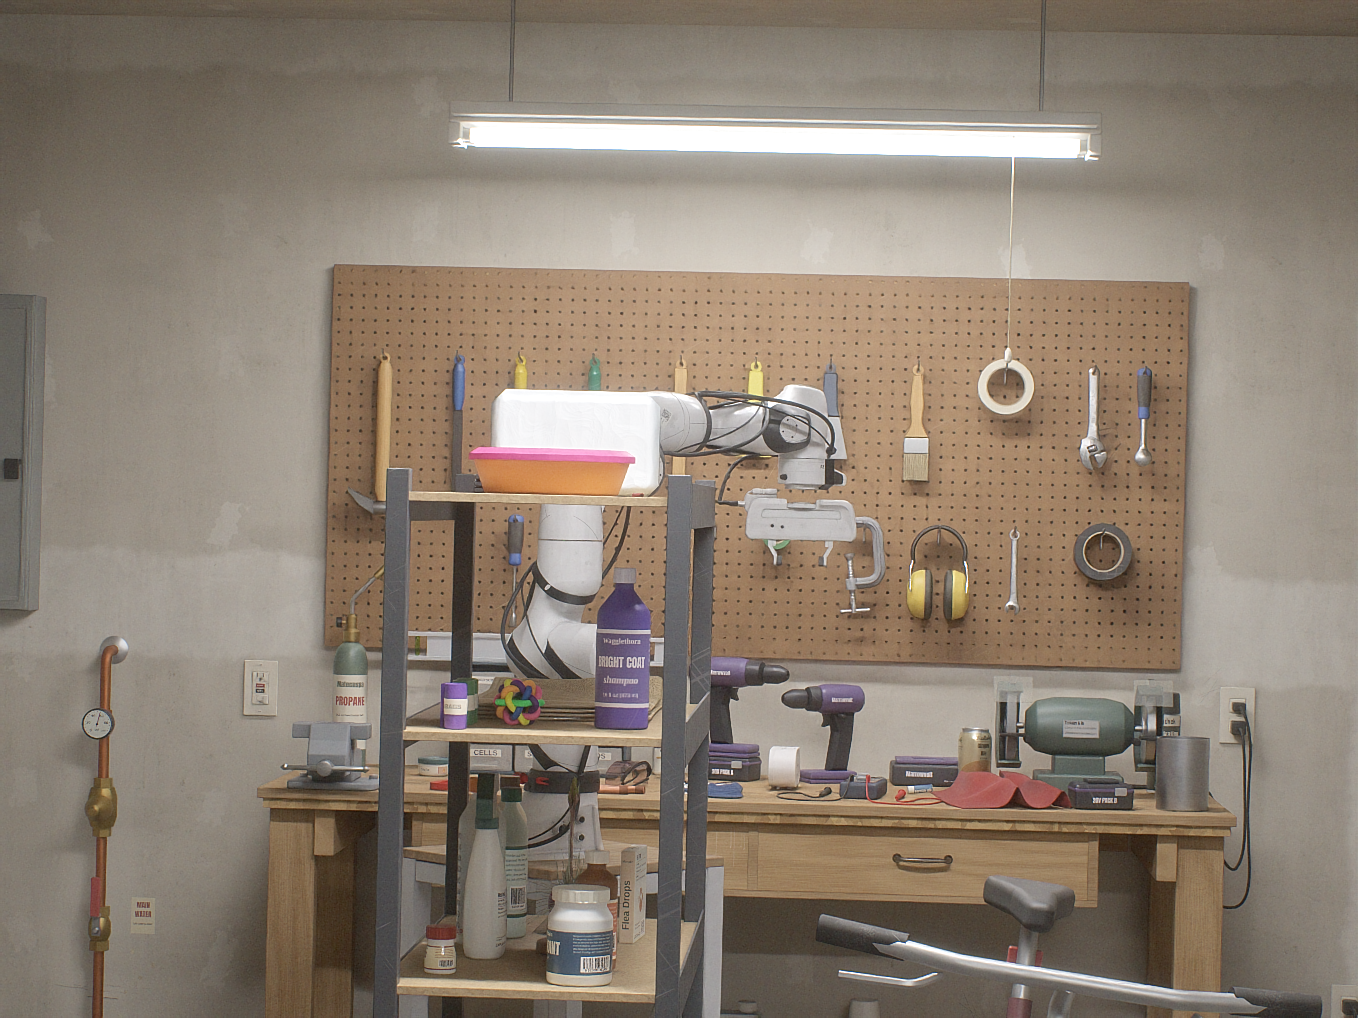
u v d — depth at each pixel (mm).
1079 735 6254
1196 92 6570
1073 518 6557
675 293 6600
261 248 6671
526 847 4655
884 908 6602
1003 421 6590
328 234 6664
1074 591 6556
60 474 6693
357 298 6635
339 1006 6592
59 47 6694
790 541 6613
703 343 6597
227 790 6674
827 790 6183
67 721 6692
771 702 6615
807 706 6452
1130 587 6550
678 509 4142
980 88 6593
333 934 6593
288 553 6668
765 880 6040
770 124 6006
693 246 6624
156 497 6683
